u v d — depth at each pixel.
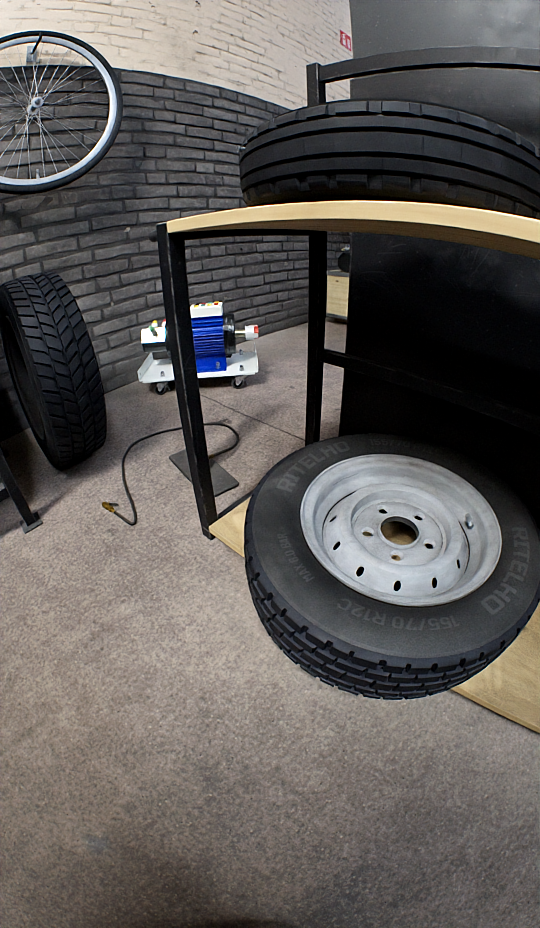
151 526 0.790
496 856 0.194
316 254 0.677
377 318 0.778
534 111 0.317
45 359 0.674
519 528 0.477
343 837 0.274
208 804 0.321
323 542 0.565
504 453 0.694
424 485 0.651
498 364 0.627
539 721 0.328
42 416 0.737
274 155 0.257
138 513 0.826
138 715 0.431
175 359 0.535
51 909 0.123
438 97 0.415
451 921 0.124
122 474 0.945
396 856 0.237
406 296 0.703
